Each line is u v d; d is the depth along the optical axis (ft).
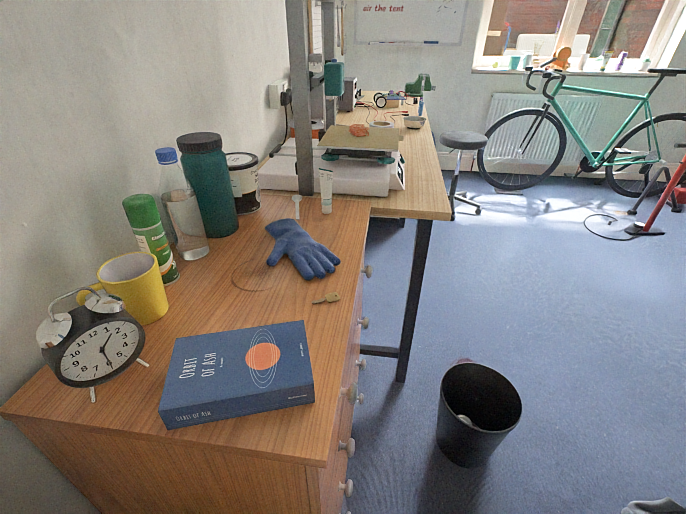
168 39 2.380
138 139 2.178
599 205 9.196
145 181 2.272
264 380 1.393
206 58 2.866
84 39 1.752
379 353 4.403
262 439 1.329
